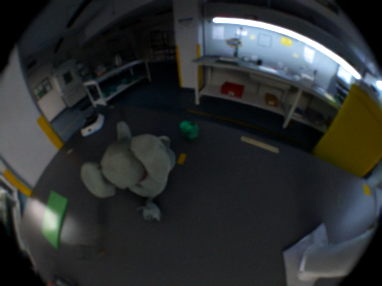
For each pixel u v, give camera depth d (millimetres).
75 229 216
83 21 1430
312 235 168
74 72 2507
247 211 275
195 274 176
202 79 2465
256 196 300
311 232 180
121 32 3974
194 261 200
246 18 1077
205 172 365
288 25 885
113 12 1407
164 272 179
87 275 116
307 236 174
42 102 2084
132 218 274
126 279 148
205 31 1667
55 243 139
